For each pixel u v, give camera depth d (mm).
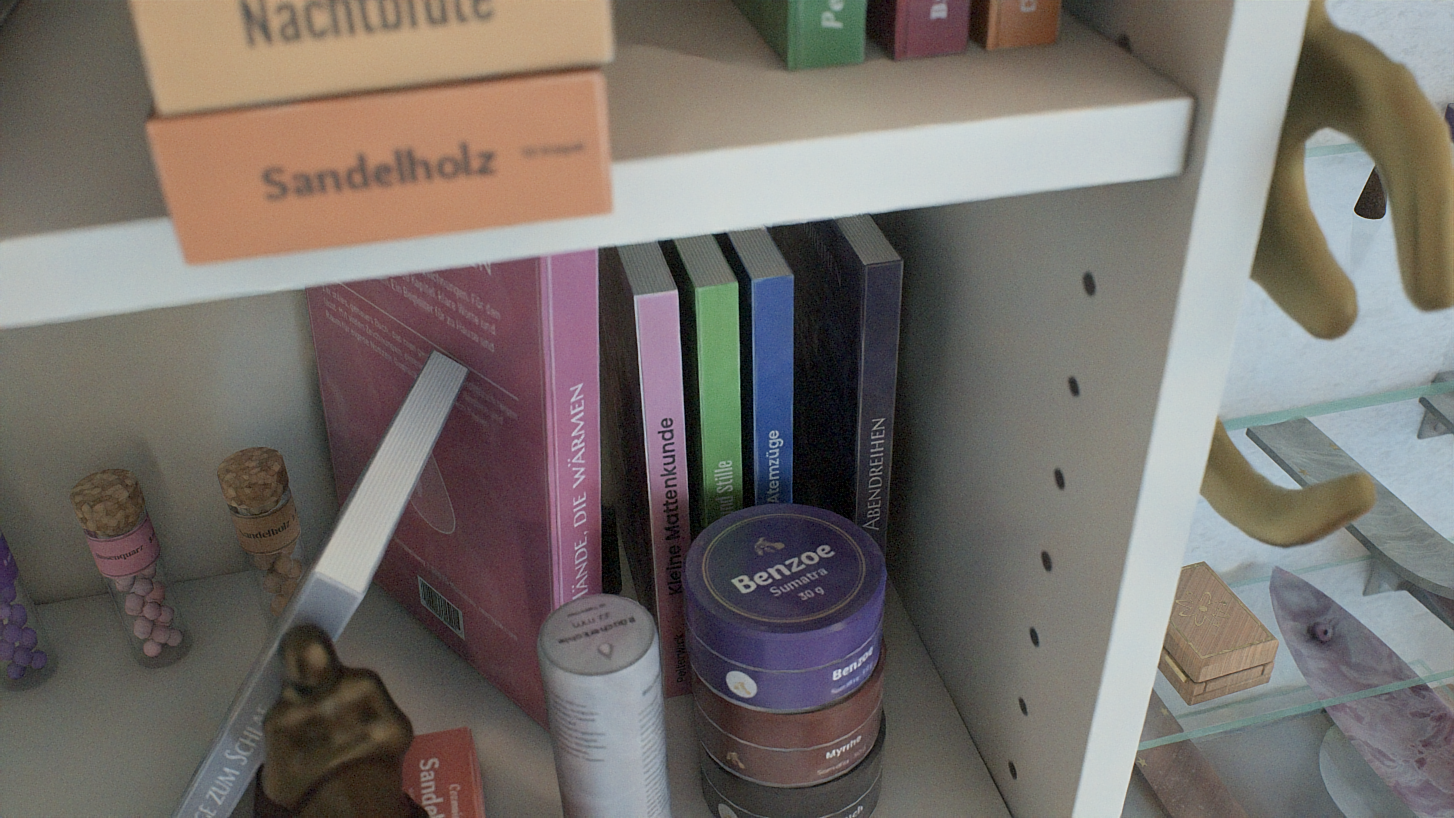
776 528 428
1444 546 585
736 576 409
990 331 408
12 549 537
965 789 462
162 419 520
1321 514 313
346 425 511
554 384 396
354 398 496
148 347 502
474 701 503
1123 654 361
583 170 224
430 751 391
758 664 394
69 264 235
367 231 222
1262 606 787
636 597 550
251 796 466
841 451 474
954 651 489
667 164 253
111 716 499
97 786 470
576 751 372
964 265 421
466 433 442
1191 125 276
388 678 514
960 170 269
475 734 489
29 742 488
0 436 507
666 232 261
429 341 436
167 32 197
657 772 387
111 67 307
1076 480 363
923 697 500
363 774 338
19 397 500
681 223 261
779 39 293
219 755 355
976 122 264
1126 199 311
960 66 291
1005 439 409
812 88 281
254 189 213
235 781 360
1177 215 290
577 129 220
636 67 295
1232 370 671
